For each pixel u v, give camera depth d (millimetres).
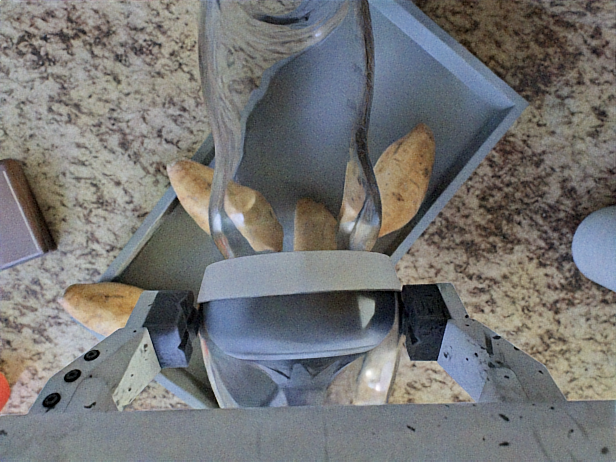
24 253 362
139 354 108
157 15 362
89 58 366
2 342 393
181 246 378
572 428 72
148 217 346
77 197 379
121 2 361
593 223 357
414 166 324
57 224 382
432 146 336
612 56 368
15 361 395
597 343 396
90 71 367
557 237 385
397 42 360
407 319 122
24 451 71
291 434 73
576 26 365
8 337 393
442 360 115
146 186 378
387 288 116
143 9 362
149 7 362
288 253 109
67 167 376
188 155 375
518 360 95
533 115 373
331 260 110
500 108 359
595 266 347
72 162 376
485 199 381
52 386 92
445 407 77
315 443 71
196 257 379
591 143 376
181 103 370
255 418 76
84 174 377
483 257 387
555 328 395
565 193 381
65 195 379
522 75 369
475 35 365
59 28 363
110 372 101
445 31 332
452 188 345
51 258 385
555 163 378
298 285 105
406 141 332
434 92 364
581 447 70
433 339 113
